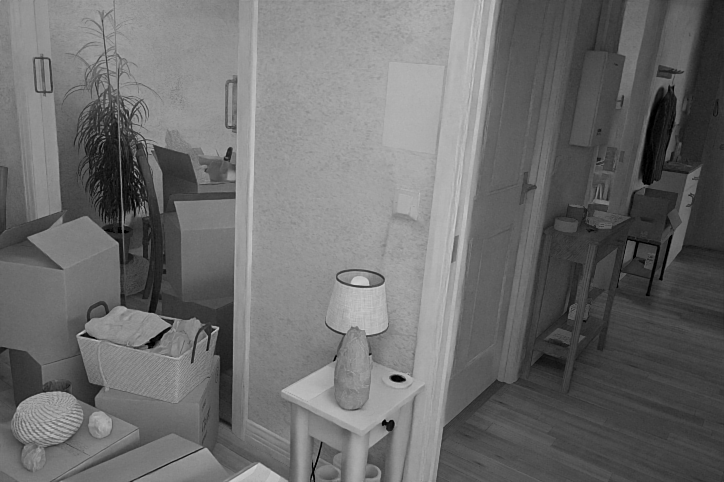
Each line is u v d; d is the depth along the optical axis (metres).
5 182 2.555
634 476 2.410
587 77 2.838
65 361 2.252
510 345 3.008
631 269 4.631
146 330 2.108
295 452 1.775
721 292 4.718
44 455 1.659
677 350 3.605
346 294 1.758
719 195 5.807
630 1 6.996
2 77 3.035
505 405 2.852
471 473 2.349
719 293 4.690
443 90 1.645
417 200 1.750
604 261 4.506
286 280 2.139
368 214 1.873
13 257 2.225
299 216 2.043
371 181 1.843
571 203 3.228
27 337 2.257
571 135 2.932
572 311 3.341
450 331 1.831
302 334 2.145
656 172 4.613
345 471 1.667
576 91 2.857
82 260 2.247
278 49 1.956
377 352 1.960
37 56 2.920
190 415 2.045
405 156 1.755
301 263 2.080
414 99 1.702
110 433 1.838
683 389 3.142
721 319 4.156
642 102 4.161
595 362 3.365
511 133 2.491
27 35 2.862
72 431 1.762
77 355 2.283
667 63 4.444
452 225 1.701
